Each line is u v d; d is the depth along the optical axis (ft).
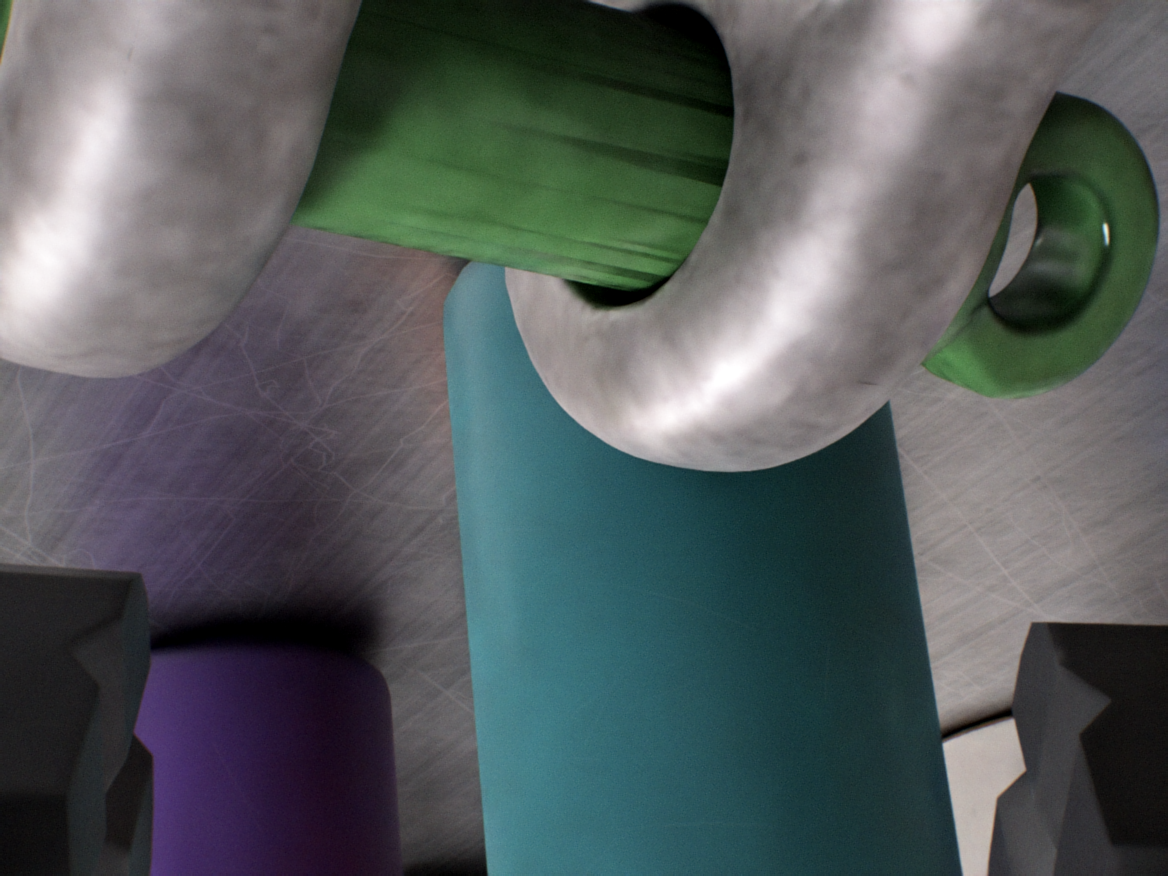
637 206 0.676
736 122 0.677
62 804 0.287
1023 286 0.805
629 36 0.679
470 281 0.918
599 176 0.667
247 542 1.198
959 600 1.379
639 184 0.673
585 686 0.834
